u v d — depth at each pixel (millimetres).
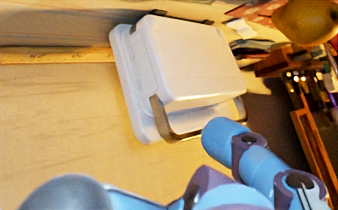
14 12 275
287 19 366
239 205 56
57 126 449
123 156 503
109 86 537
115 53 335
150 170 527
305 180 116
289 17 363
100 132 491
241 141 147
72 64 505
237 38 558
